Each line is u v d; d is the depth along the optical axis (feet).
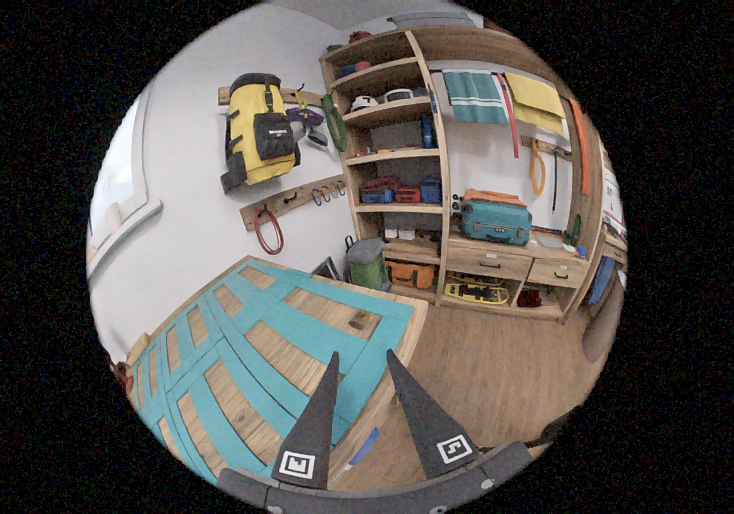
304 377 0.603
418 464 1.040
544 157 1.779
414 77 2.094
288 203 2.470
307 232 3.016
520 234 2.164
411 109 2.388
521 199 2.821
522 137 1.925
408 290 4.526
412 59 1.431
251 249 2.118
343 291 1.070
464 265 3.182
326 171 3.172
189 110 0.727
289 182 2.495
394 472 0.988
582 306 1.546
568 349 1.163
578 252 1.313
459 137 3.022
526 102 0.904
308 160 2.728
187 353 0.637
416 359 3.048
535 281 2.252
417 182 4.310
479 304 3.435
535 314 2.471
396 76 2.116
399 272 4.506
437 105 1.881
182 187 1.101
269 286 1.258
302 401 0.487
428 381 2.533
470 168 3.311
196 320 0.971
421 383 2.539
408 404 0.241
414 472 0.896
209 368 0.585
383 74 2.043
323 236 3.394
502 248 2.511
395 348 0.664
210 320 0.951
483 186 3.346
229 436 0.257
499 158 2.701
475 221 2.630
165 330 0.800
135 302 0.590
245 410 0.419
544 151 1.661
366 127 3.780
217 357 0.659
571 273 1.488
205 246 1.518
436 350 3.097
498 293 3.403
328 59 1.985
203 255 1.504
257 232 2.020
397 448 1.454
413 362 3.004
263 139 1.205
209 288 1.428
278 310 0.998
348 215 4.028
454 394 2.100
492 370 2.168
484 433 1.091
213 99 0.938
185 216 1.223
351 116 2.726
